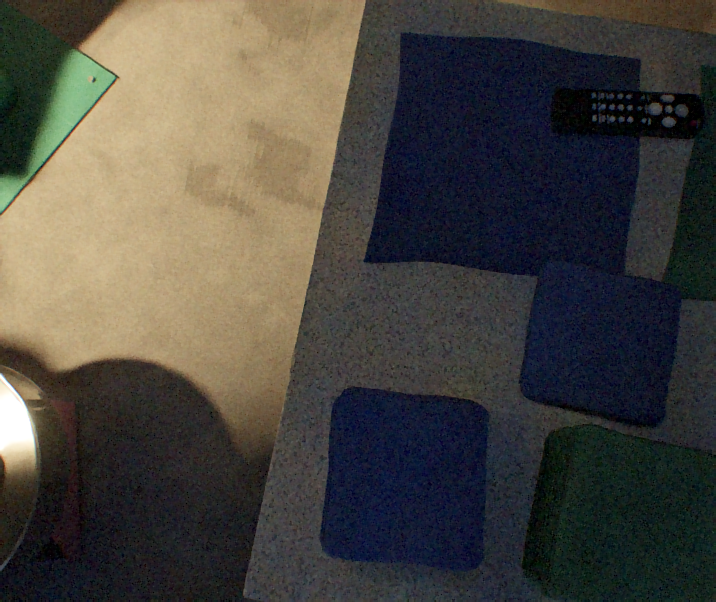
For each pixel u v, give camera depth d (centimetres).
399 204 73.9
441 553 59.7
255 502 154.5
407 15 79.4
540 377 67.8
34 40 181.8
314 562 66.3
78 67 179.5
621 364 67.7
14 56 180.9
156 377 161.6
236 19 182.5
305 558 66.4
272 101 176.8
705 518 56.4
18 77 179.4
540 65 77.1
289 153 173.4
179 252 168.4
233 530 153.3
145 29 182.8
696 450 57.6
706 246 71.8
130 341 163.8
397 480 61.1
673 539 56.0
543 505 62.2
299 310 164.2
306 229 168.8
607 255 71.9
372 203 74.4
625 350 68.0
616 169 74.0
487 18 79.0
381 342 70.9
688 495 56.8
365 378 70.1
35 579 152.3
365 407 62.7
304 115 175.7
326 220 74.1
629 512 56.5
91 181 173.4
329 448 62.5
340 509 60.7
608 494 56.9
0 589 152.0
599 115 72.9
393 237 73.1
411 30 79.0
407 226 73.3
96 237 170.0
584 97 73.5
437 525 60.2
